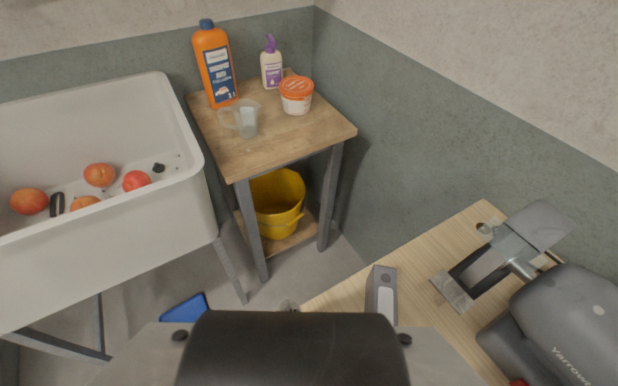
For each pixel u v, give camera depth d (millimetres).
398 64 732
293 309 173
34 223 812
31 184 859
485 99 568
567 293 331
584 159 462
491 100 559
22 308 591
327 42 974
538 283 357
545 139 501
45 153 825
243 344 78
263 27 928
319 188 1550
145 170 959
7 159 786
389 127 855
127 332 1171
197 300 1258
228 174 693
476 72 565
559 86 457
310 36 1038
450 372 92
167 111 920
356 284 512
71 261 564
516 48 489
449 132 672
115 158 939
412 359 98
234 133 801
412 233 951
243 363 74
